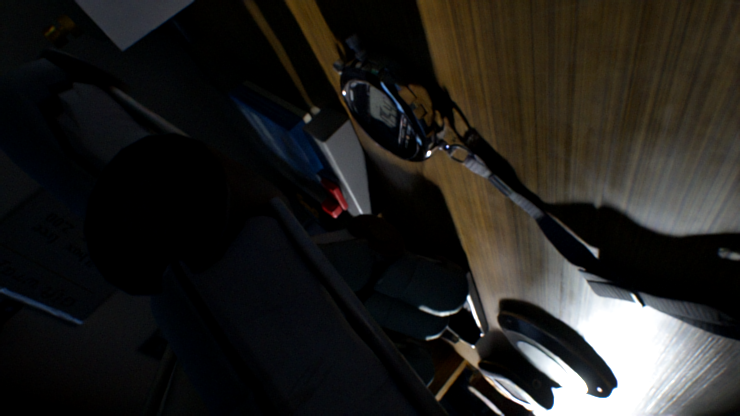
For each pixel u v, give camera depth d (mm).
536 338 310
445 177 239
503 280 298
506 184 192
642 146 126
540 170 170
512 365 433
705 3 87
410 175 274
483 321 408
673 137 116
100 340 553
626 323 216
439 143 198
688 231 138
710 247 136
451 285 96
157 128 51
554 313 276
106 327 550
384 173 307
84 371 557
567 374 314
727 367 181
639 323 206
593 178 152
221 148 549
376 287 95
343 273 82
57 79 50
